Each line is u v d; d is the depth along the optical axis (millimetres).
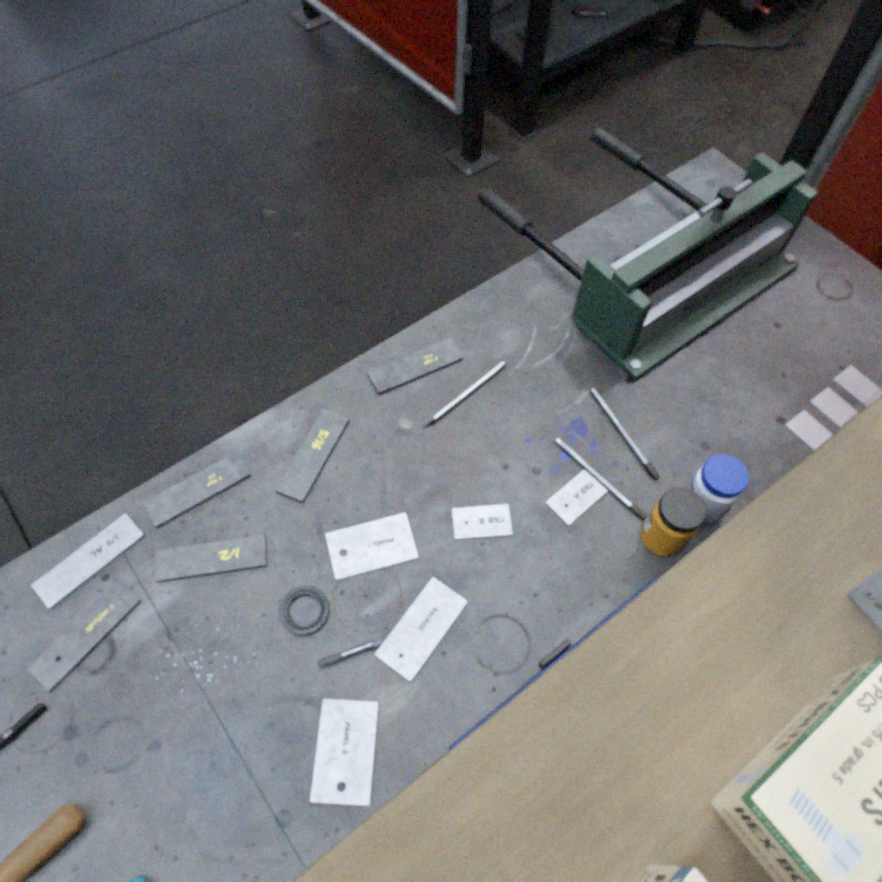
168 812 728
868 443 428
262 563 849
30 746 756
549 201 2411
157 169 2464
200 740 761
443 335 1020
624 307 917
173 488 894
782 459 931
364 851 324
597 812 332
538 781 338
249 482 906
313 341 2122
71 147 2512
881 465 421
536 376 988
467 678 795
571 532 879
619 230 1122
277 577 847
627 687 359
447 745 761
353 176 2458
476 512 887
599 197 2423
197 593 837
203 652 805
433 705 781
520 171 2479
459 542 871
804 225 1131
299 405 962
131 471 1911
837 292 1066
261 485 905
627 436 936
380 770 749
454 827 329
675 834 328
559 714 353
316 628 813
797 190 995
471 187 2439
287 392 2036
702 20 2914
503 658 805
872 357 1010
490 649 810
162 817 726
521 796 335
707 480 822
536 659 805
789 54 2810
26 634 812
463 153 2482
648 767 342
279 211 2375
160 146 2520
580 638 772
